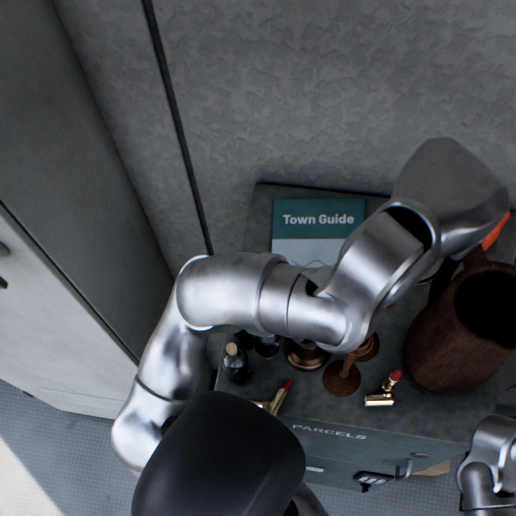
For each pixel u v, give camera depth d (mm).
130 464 489
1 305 730
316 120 584
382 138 592
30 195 517
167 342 424
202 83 562
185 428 294
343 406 644
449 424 630
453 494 1551
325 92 545
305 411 647
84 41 537
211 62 534
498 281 497
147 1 487
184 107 600
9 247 541
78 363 984
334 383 639
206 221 827
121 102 610
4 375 1236
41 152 523
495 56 473
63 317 732
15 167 486
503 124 544
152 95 591
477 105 527
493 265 477
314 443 835
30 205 520
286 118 589
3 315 774
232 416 295
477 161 320
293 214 679
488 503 477
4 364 1114
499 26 446
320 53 501
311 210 678
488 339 460
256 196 694
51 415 1695
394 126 572
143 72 562
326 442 806
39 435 1688
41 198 537
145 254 869
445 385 561
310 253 670
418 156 317
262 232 686
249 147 645
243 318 370
